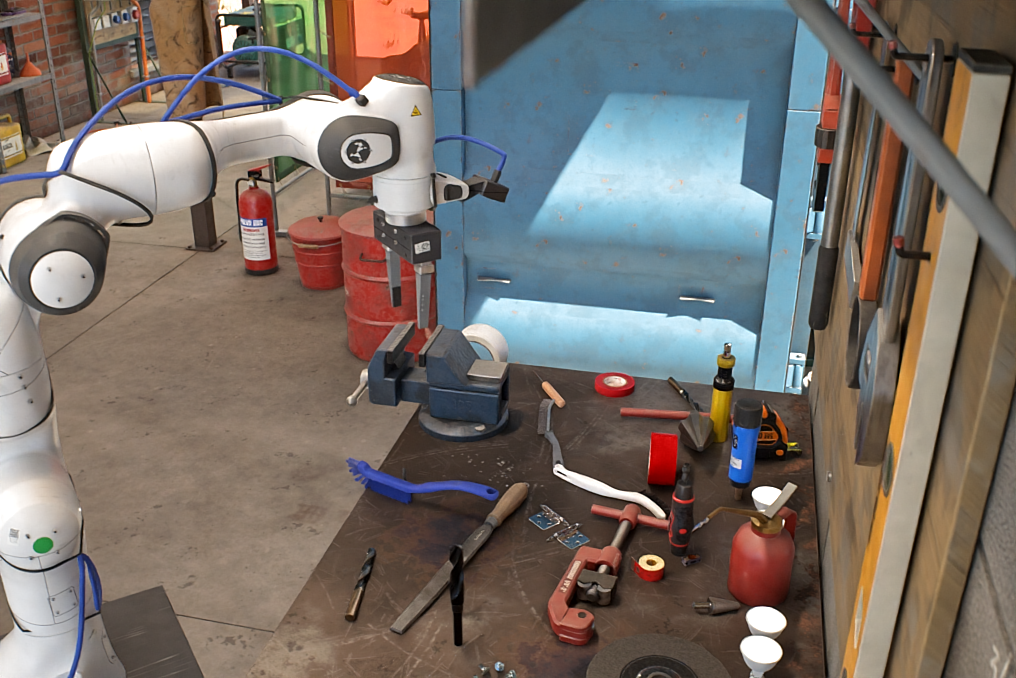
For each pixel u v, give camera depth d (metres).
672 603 1.397
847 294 1.358
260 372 3.919
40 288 1.131
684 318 3.300
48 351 4.069
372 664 1.288
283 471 3.298
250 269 4.793
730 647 1.319
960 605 0.683
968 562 0.660
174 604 2.710
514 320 3.415
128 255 5.035
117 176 1.181
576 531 1.542
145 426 3.546
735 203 3.083
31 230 1.149
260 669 1.277
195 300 4.537
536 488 1.648
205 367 3.953
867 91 0.305
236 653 2.546
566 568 1.464
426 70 4.821
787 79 2.931
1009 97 0.615
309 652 1.306
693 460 1.726
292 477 3.267
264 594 2.751
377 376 1.782
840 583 1.129
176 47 4.641
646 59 2.998
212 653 2.545
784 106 2.965
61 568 1.307
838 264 1.510
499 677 1.269
